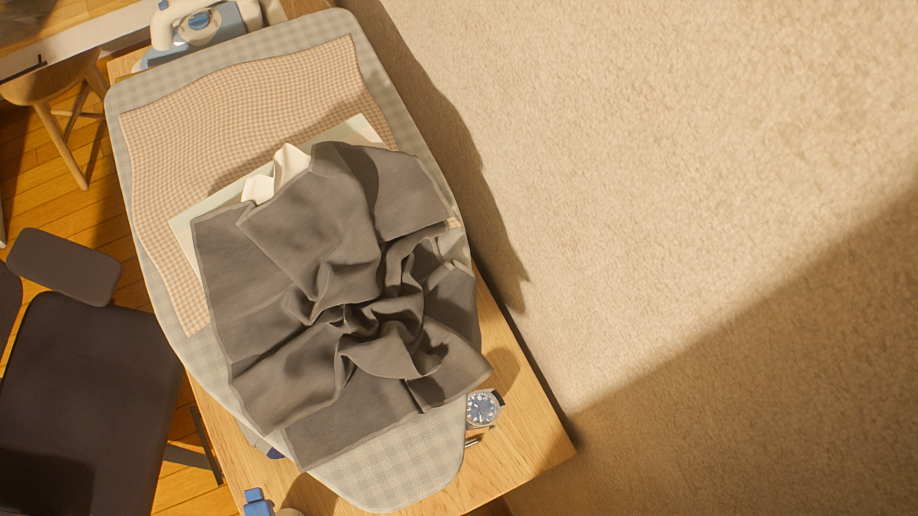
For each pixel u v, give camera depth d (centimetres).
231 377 57.2
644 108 42.4
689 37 35.3
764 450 43.2
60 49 115.0
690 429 52.7
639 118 43.4
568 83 50.3
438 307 62.8
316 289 60.1
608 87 45.4
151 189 64.6
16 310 103.8
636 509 70.8
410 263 62.0
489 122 68.3
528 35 53.0
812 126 29.4
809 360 35.7
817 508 38.9
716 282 42.2
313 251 57.8
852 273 30.2
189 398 148.9
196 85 71.0
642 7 38.0
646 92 41.4
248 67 72.8
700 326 46.0
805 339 35.5
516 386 81.3
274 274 56.7
